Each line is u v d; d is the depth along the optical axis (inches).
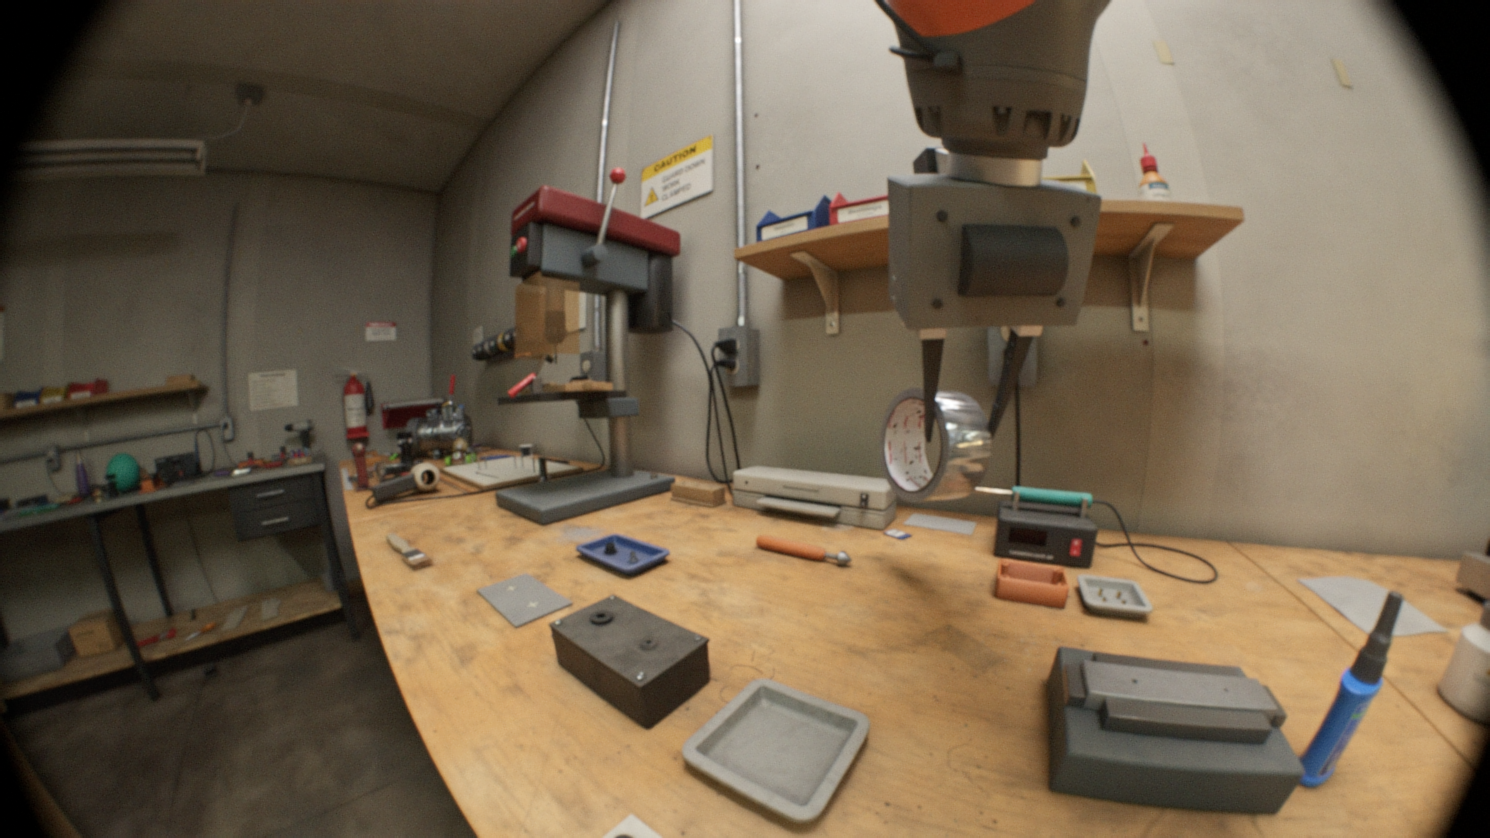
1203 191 11.60
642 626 10.10
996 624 11.36
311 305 59.36
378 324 74.06
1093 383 18.10
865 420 26.76
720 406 33.74
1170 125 11.57
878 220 18.17
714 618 13.03
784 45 24.51
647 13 32.11
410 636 10.31
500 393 60.10
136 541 27.12
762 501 24.35
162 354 31.14
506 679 9.19
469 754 6.45
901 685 9.21
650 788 6.38
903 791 6.04
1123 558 14.46
